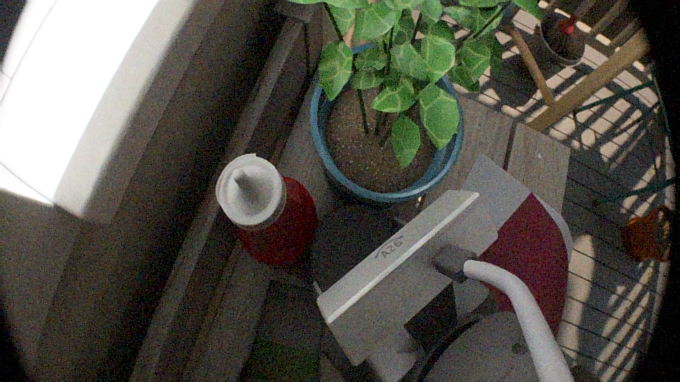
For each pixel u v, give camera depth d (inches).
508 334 5.29
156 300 12.66
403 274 5.21
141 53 6.84
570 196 50.34
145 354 10.06
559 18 48.70
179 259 10.78
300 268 14.24
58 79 6.70
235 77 13.36
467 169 15.37
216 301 20.91
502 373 4.66
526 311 2.96
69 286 7.67
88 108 6.53
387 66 7.23
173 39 7.00
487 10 6.57
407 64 6.35
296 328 13.08
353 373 7.85
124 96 6.60
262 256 10.68
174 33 7.00
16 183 5.72
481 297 6.71
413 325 5.55
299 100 19.67
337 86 6.51
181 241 13.25
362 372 7.98
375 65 7.83
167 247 12.42
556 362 2.15
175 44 7.08
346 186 10.00
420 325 5.65
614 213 49.82
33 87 6.66
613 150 52.42
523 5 5.31
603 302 46.49
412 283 5.26
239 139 11.76
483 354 5.09
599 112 54.02
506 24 20.28
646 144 52.95
